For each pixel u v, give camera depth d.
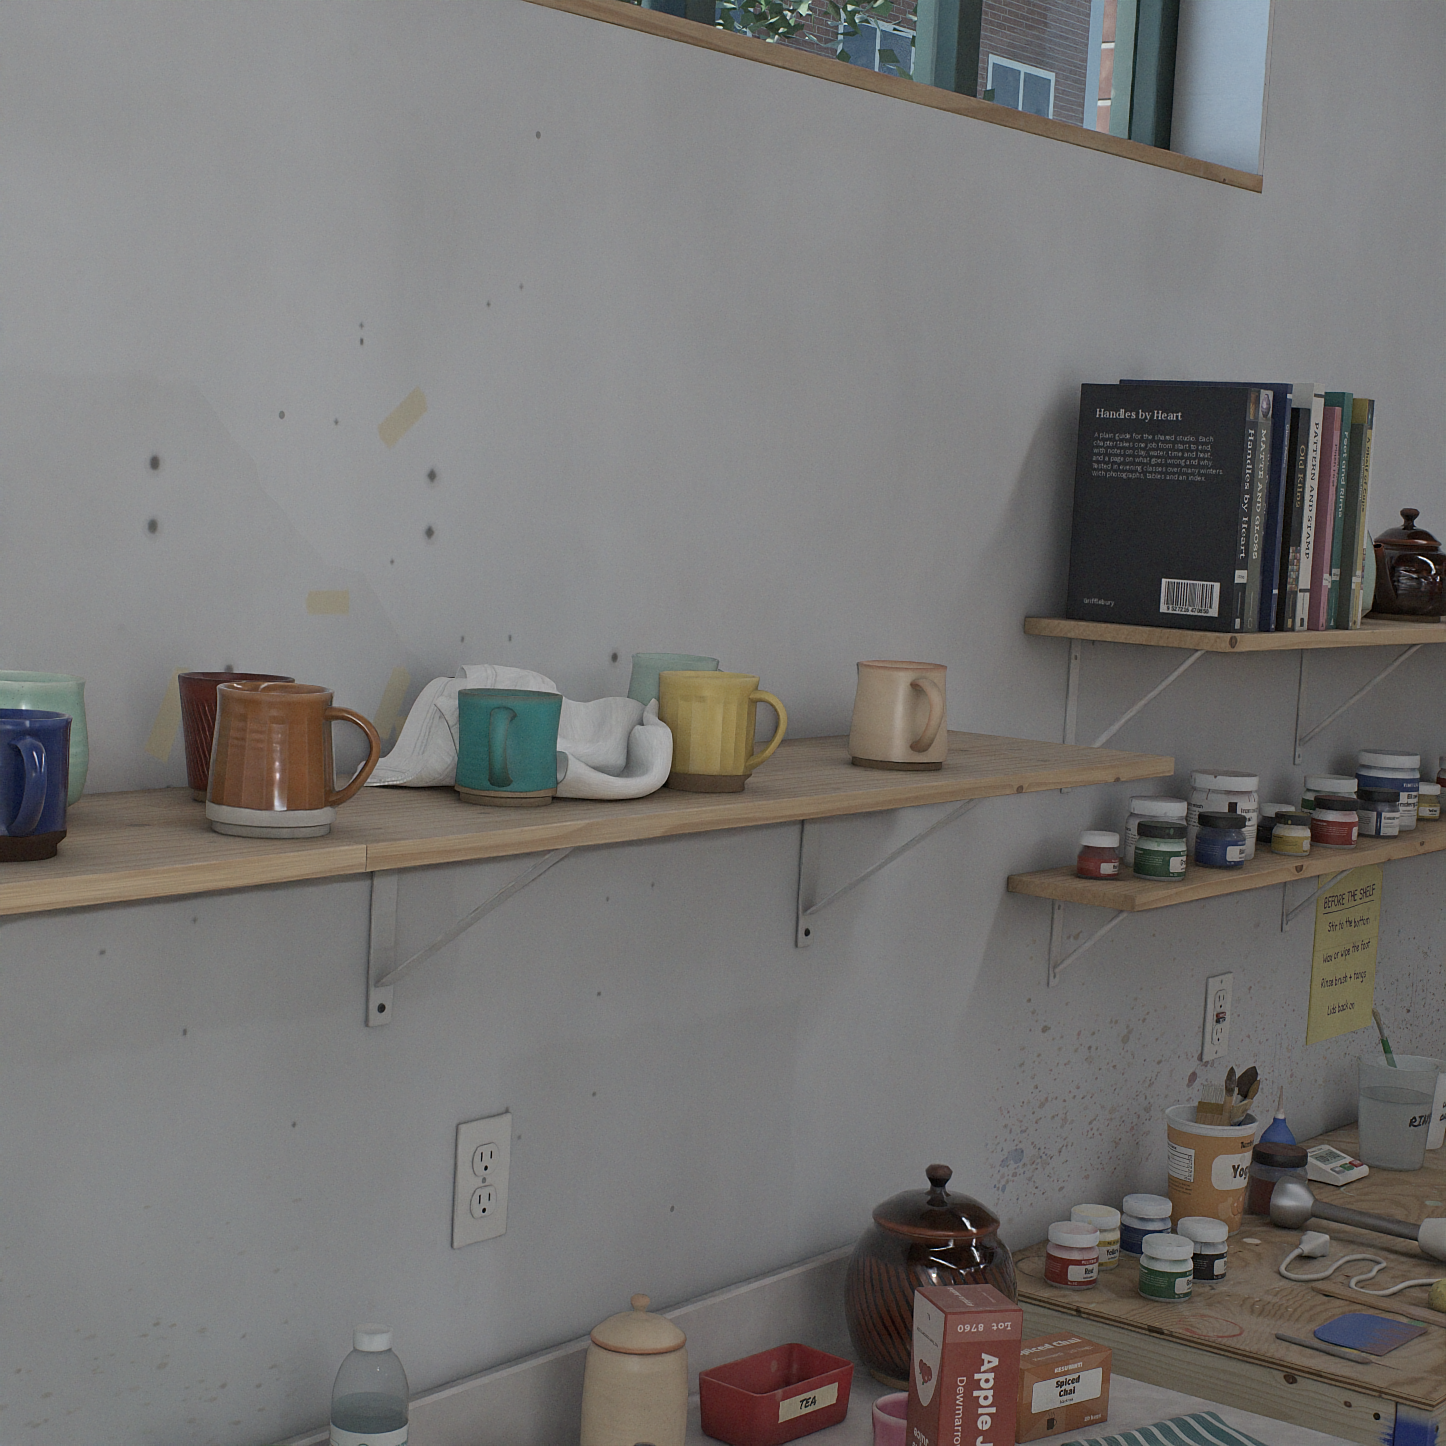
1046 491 3.046
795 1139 2.776
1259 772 3.560
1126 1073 3.346
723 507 2.569
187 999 2.086
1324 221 3.547
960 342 2.872
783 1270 2.761
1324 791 3.547
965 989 3.016
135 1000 2.044
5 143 1.870
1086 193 3.050
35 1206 1.987
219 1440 2.162
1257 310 3.419
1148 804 3.165
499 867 2.363
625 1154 2.549
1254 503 2.939
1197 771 3.324
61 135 1.907
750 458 2.595
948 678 2.921
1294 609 3.039
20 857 1.650
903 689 2.445
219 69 2.017
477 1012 2.359
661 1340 2.400
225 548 2.070
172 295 2.003
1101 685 3.194
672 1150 2.608
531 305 2.321
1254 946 3.602
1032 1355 2.612
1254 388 2.909
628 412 2.441
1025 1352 2.620
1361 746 3.815
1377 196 3.671
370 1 2.133
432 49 2.194
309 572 2.144
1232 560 2.915
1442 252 3.865
